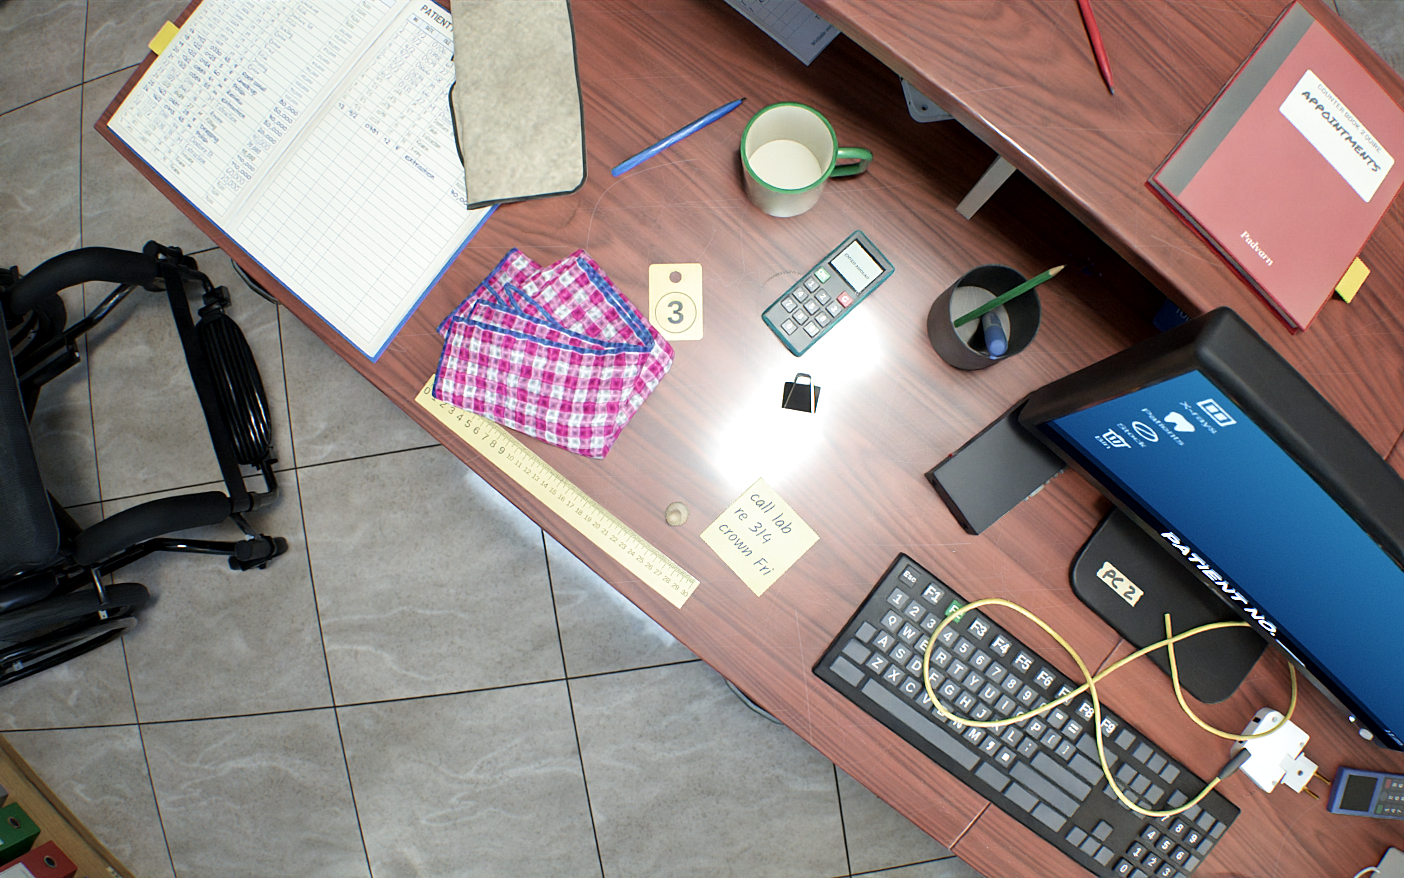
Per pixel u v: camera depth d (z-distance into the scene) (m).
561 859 1.701
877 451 0.975
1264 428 0.575
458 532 1.720
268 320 1.731
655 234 0.982
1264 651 0.969
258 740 1.706
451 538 1.719
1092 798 0.948
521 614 1.716
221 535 1.718
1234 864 0.961
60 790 1.700
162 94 0.975
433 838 1.701
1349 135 0.715
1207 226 0.712
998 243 0.982
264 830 1.700
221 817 1.701
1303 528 0.640
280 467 1.723
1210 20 0.737
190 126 0.974
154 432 1.724
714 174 0.984
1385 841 0.962
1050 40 0.736
